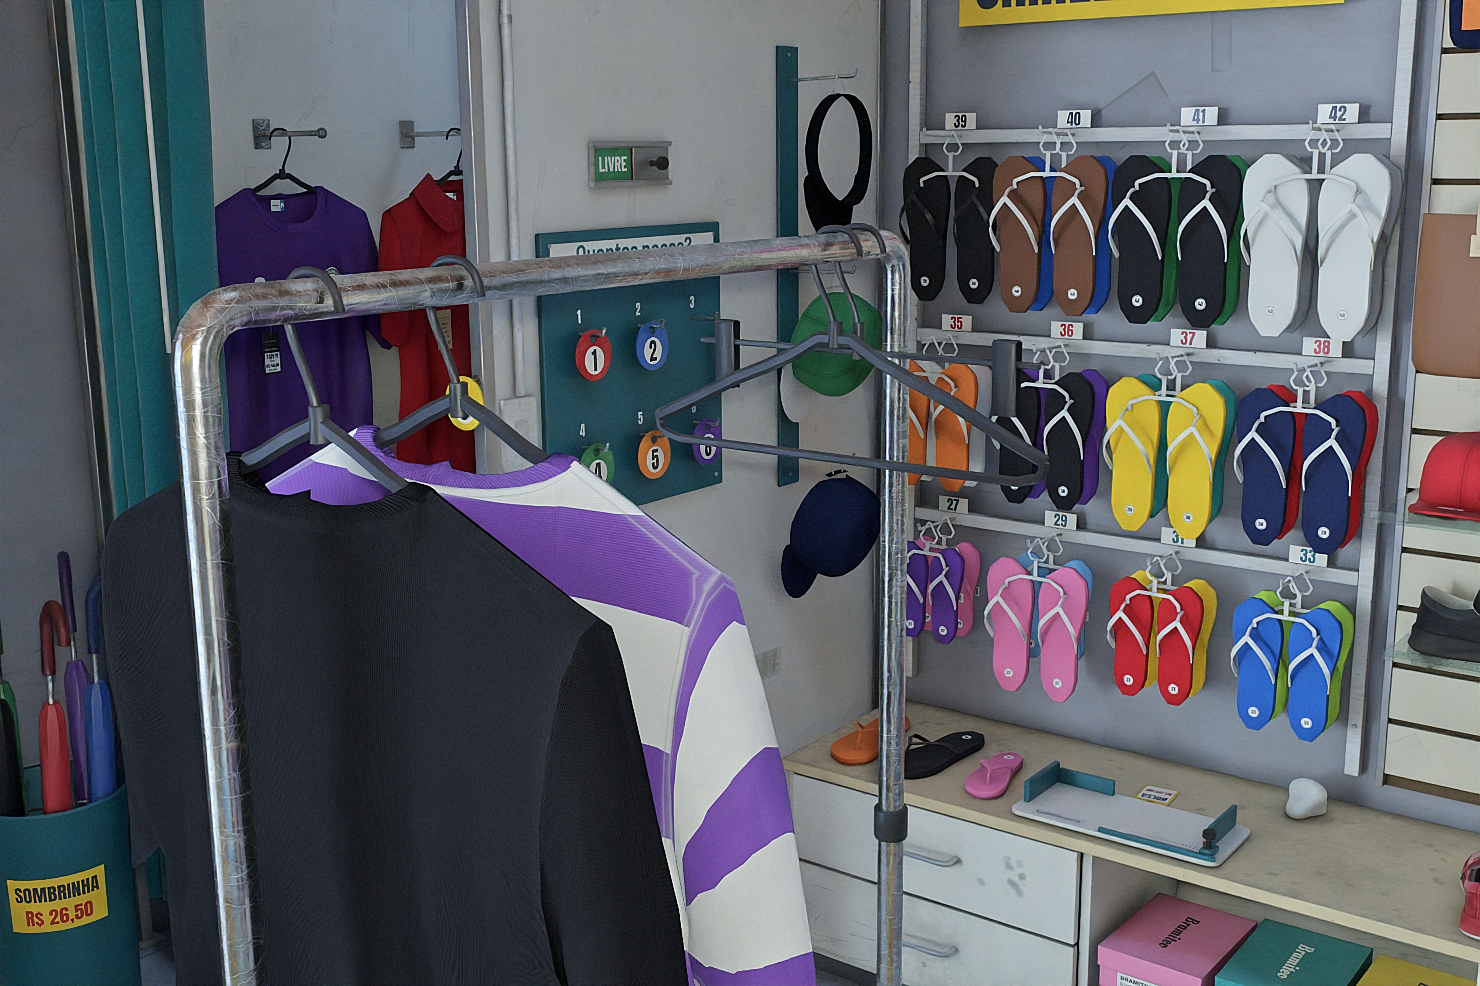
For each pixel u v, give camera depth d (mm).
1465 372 2387
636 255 1121
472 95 2244
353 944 958
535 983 863
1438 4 2441
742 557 2901
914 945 2832
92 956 2833
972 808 2756
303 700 945
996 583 2982
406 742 900
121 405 2882
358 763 920
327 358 3333
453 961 894
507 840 848
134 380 2877
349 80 3384
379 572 887
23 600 2959
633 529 927
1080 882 2697
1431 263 2394
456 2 2226
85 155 2815
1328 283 2515
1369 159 2445
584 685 809
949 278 3072
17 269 2875
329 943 988
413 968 934
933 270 3022
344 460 1079
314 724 942
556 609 821
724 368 1466
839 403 3097
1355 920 2361
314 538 903
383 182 3489
